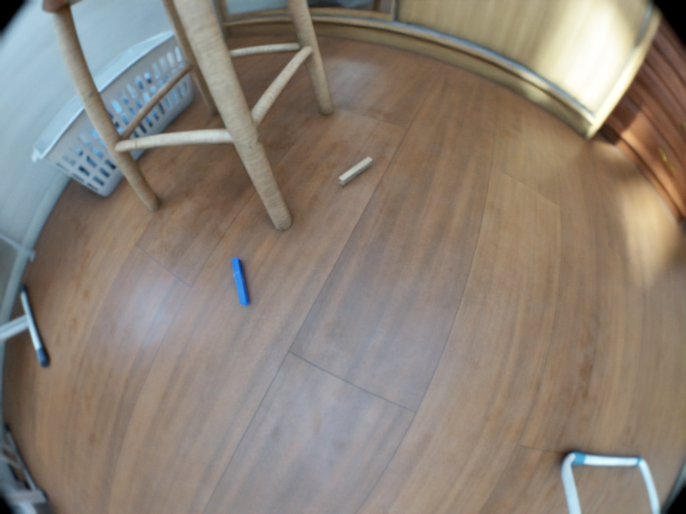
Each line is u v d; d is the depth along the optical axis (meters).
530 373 0.282
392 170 0.414
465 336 0.310
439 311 0.325
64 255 0.385
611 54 0.204
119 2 0.253
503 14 0.357
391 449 0.261
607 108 0.344
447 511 0.215
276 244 0.368
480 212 0.380
